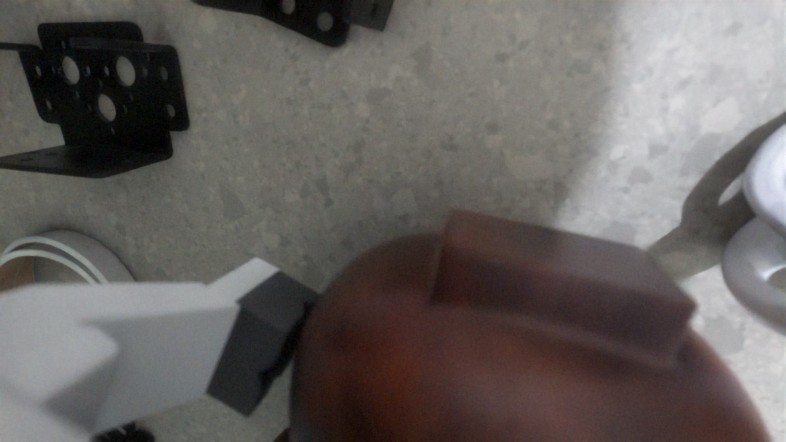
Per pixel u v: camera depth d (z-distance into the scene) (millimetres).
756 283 68
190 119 111
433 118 92
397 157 98
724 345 93
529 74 84
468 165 94
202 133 112
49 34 112
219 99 106
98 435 191
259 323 57
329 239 113
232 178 115
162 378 53
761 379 94
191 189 121
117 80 111
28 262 153
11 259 137
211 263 130
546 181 91
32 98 125
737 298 70
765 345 91
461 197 98
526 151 89
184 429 171
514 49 83
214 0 78
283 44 96
